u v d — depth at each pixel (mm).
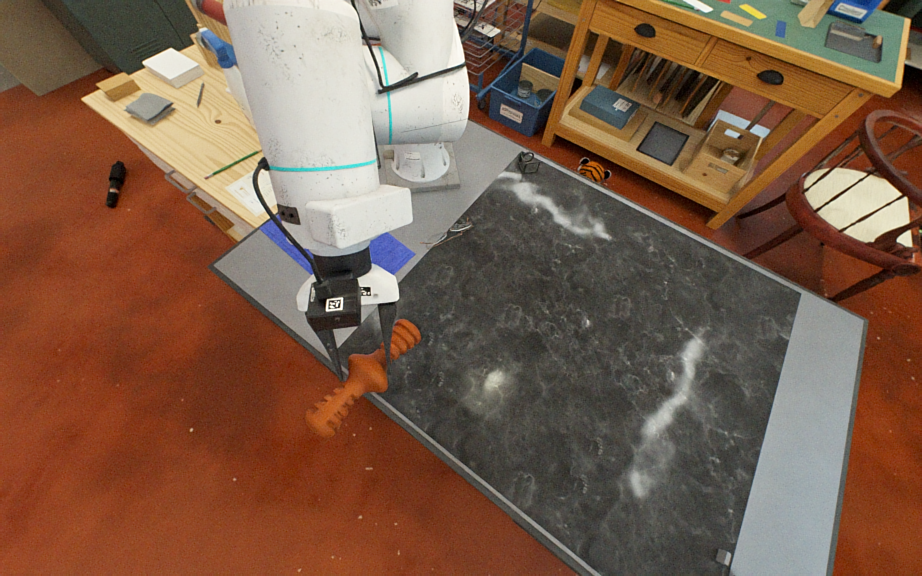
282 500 1312
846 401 677
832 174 1603
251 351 1574
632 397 663
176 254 1795
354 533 1273
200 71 1127
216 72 1146
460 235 825
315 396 1493
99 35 2045
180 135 1001
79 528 1247
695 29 1435
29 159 2057
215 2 989
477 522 1305
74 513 1267
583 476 596
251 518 1282
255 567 1216
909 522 1363
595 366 688
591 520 567
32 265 1731
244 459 1371
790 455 626
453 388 657
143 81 1108
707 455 620
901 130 2535
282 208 304
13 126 2180
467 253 802
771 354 716
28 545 1219
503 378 670
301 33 236
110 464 1344
